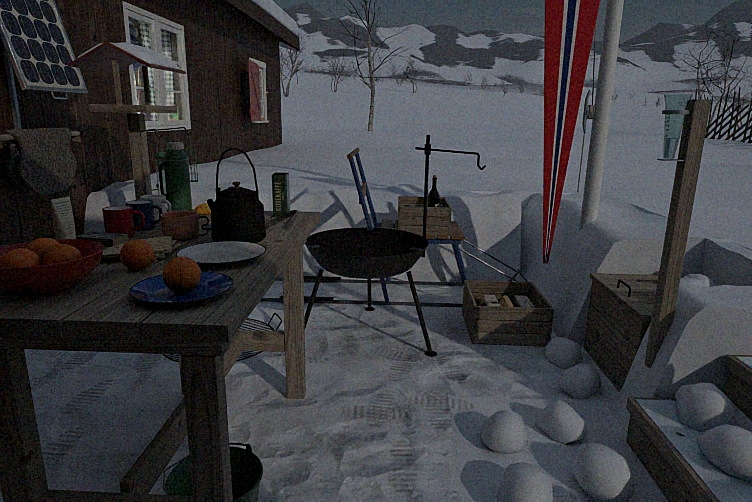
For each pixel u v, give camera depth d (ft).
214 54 19.709
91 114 11.914
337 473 5.294
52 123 10.571
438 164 20.706
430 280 11.347
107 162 12.618
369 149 28.791
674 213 5.576
